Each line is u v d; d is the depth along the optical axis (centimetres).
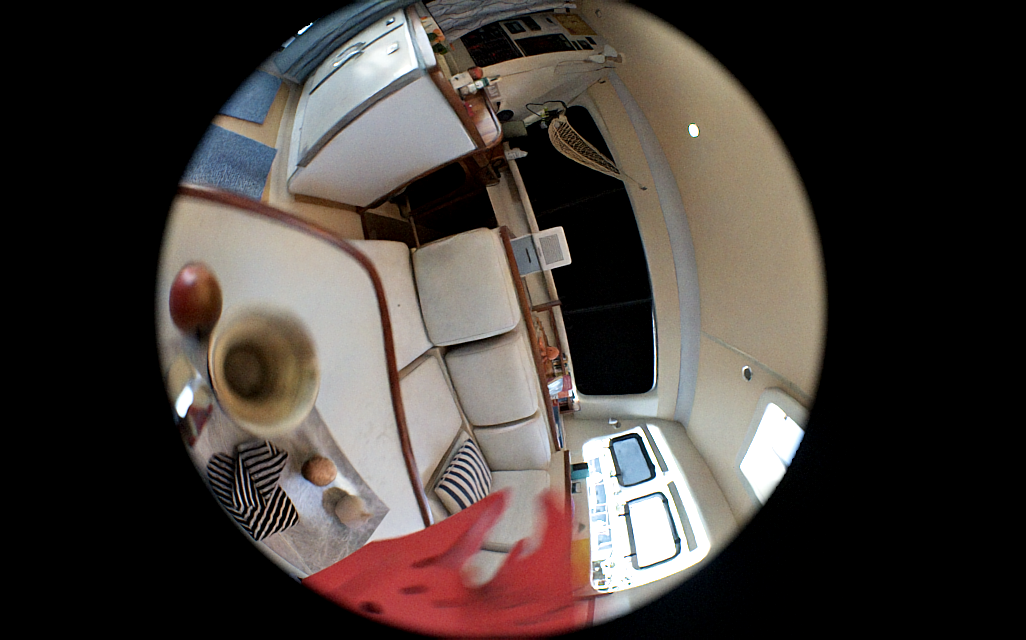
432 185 193.5
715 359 79.1
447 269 92.2
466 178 148.9
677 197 89.5
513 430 106.3
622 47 45.4
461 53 73.0
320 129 46.3
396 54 34.7
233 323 7.7
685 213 87.3
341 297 29.7
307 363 12.6
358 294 33.6
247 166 39.3
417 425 73.6
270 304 9.6
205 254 8.4
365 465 23.7
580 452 141.6
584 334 169.7
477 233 92.7
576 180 139.2
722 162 41.5
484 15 47.4
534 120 136.1
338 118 43.9
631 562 38.5
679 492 62.3
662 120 64.8
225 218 10.6
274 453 11.5
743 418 47.4
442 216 215.9
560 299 172.6
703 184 60.9
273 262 18.4
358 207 118.3
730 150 33.2
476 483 77.1
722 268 66.4
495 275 91.6
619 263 139.8
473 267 91.5
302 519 10.0
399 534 21.2
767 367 36.7
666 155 79.4
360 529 16.0
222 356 7.2
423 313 97.1
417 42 35.3
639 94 67.3
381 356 35.6
